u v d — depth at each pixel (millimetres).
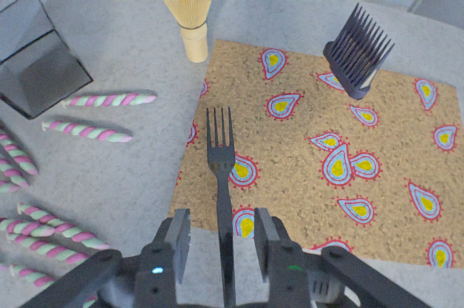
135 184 227
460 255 204
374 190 225
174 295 69
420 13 845
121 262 93
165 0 198
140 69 272
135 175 230
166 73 270
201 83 266
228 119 247
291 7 311
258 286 199
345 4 317
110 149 238
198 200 219
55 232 209
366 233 211
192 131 242
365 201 221
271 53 278
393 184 227
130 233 211
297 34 294
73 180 226
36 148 237
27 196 219
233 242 201
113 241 209
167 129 247
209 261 205
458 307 191
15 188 214
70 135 242
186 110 255
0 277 192
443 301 194
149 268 87
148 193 224
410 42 297
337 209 218
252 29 295
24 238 198
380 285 78
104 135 232
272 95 258
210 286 198
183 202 218
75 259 192
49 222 202
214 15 302
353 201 221
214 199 219
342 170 231
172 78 268
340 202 220
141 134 244
